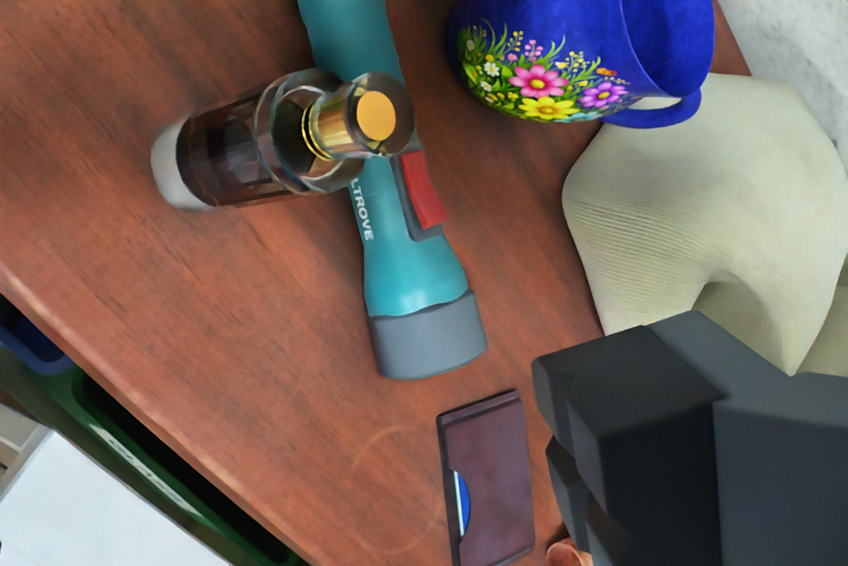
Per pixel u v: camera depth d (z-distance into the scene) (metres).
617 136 0.517
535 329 0.487
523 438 0.470
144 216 0.325
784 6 0.635
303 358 0.376
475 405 0.447
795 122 0.491
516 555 0.468
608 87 0.381
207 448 0.342
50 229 0.299
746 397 0.053
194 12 0.341
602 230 0.481
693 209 0.455
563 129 0.509
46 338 0.810
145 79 0.326
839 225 0.486
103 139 0.313
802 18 0.634
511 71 0.393
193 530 1.102
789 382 0.053
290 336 0.372
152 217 0.327
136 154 0.323
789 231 0.460
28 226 0.293
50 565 0.305
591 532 0.062
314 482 0.378
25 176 0.292
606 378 0.060
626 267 0.475
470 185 0.452
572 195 0.495
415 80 0.426
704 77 0.396
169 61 0.333
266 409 0.362
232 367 0.351
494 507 0.452
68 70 0.303
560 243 0.505
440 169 0.437
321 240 0.384
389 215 0.367
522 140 0.483
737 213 0.452
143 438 1.069
